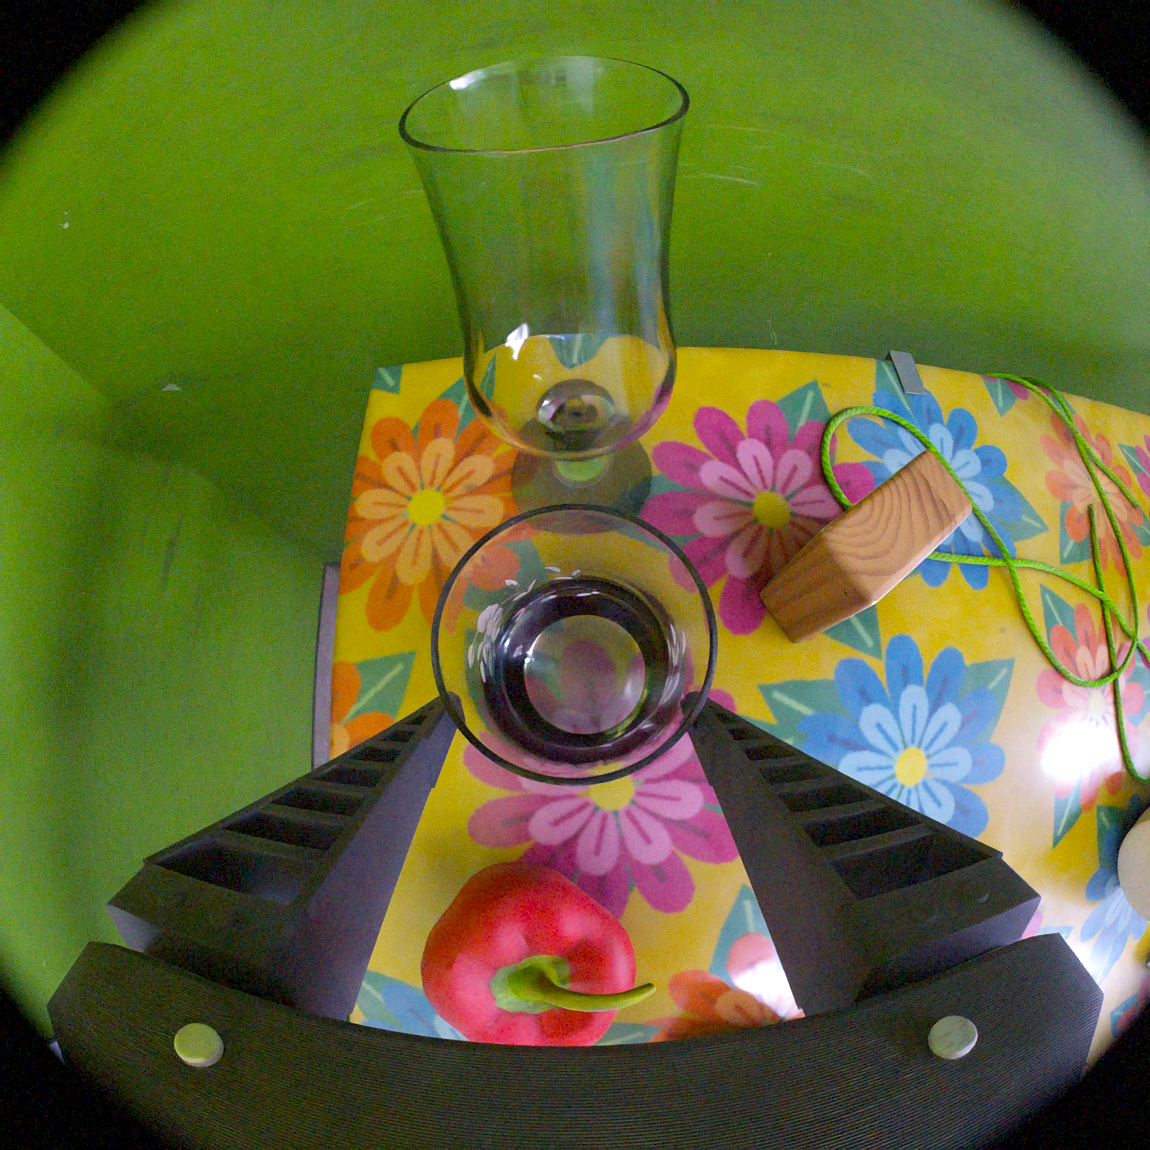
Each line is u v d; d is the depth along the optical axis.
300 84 0.176
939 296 0.336
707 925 0.201
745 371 0.287
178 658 0.546
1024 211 0.226
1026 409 0.276
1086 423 0.272
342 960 0.061
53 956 0.216
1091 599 0.232
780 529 0.257
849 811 0.081
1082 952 0.159
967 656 0.230
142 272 0.273
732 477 0.267
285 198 0.254
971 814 0.204
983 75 0.140
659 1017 0.186
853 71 0.172
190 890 0.051
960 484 0.256
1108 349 0.328
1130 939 0.150
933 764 0.215
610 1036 0.184
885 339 0.401
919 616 0.239
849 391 0.281
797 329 0.404
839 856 0.068
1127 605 0.228
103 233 0.221
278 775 0.749
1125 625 0.220
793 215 0.289
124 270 0.263
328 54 0.163
